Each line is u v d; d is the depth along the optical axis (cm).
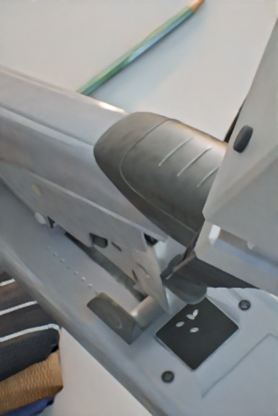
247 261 27.9
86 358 72.9
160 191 35.8
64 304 48.6
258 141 25.1
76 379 72.3
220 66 83.3
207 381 46.3
